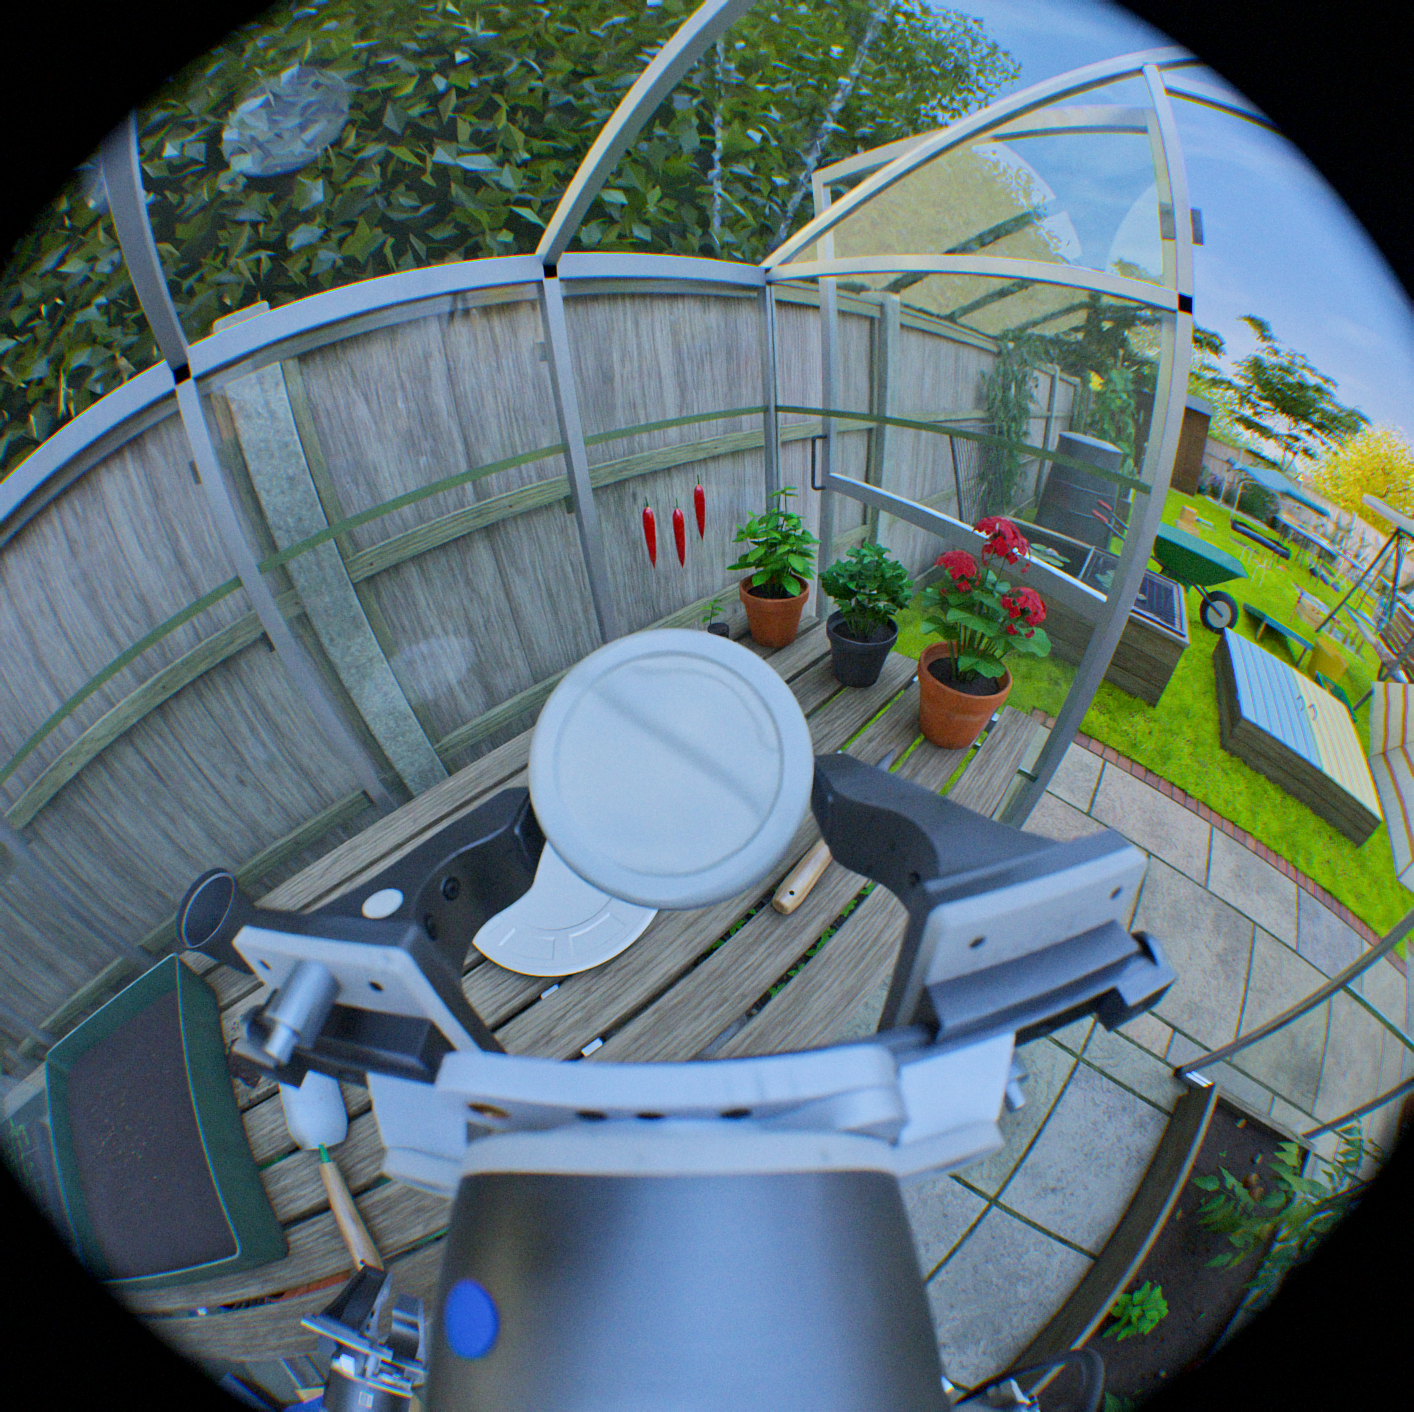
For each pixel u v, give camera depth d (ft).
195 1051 0.879
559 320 1.664
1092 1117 2.192
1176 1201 1.039
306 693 1.678
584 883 1.776
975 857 0.257
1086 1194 1.675
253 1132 0.850
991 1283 1.365
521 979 1.499
